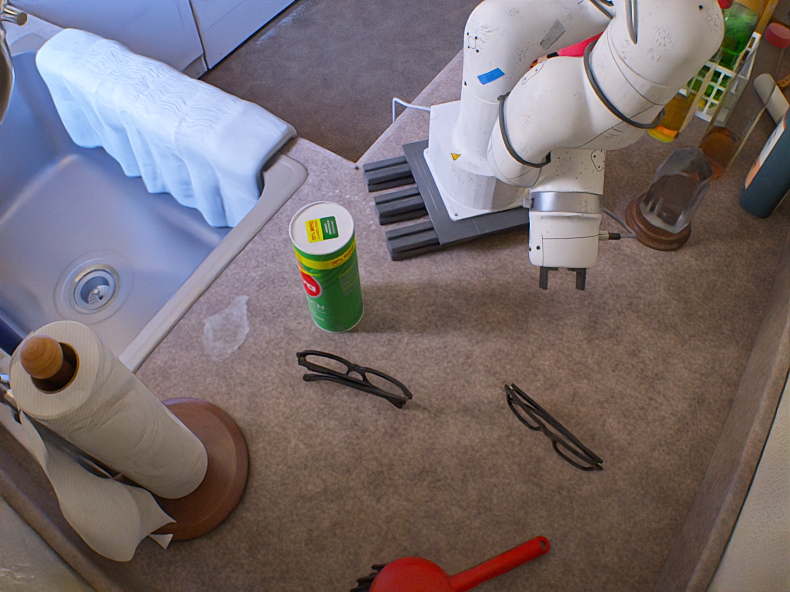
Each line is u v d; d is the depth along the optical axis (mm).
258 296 794
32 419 470
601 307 782
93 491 475
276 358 751
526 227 840
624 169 896
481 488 671
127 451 496
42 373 395
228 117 911
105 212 1241
